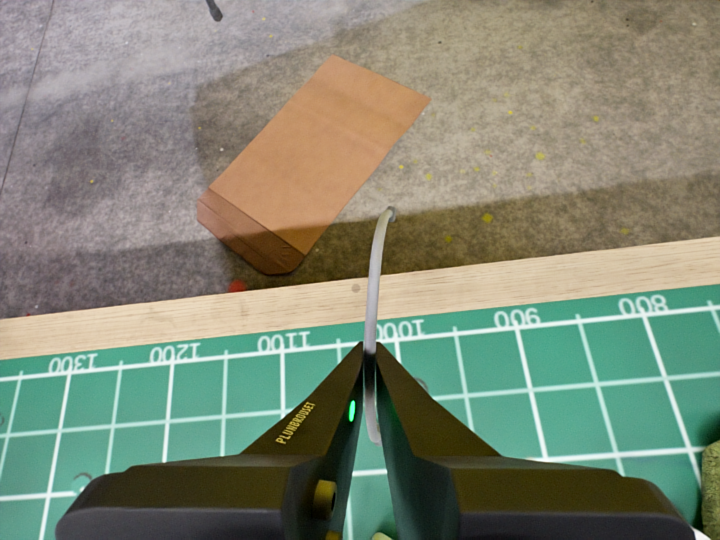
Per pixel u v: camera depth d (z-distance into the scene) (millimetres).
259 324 330
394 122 1471
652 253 309
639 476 261
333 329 320
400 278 328
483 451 69
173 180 1519
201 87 1667
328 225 1365
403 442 76
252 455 66
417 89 1521
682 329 288
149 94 1691
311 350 317
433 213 1334
